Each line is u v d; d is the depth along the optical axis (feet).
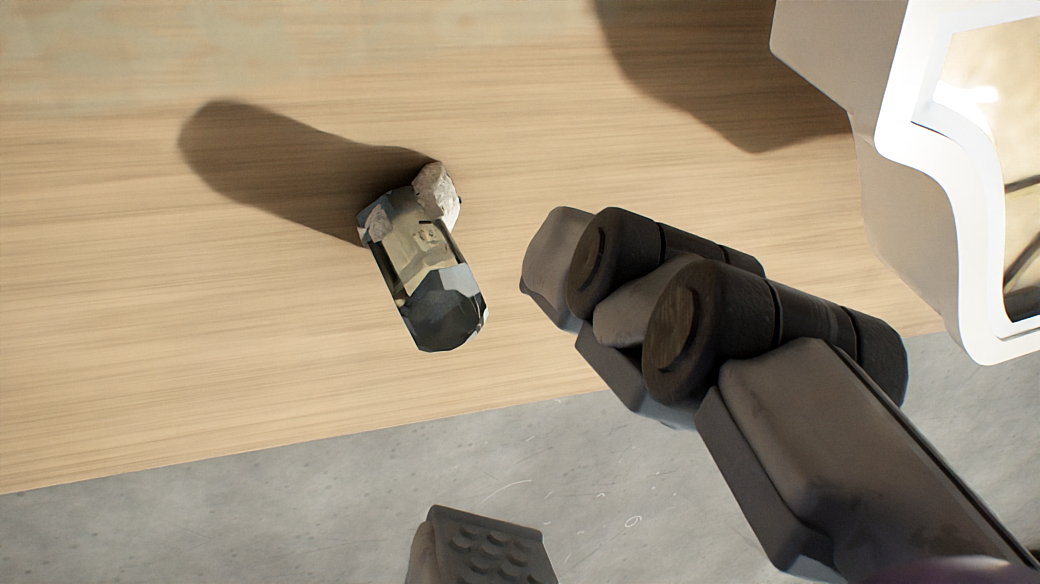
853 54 0.629
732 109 0.901
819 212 1.033
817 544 0.196
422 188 0.784
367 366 0.930
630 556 6.846
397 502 5.550
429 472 5.492
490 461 5.631
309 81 0.732
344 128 0.766
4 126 0.670
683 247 0.339
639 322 0.298
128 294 0.786
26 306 0.759
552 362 1.023
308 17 0.701
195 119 0.717
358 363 0.924
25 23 0.633
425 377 0.968
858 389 0.229
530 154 0.848
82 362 0.810
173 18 0.667
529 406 5.461
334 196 0.801
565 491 6.084
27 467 0.855
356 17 0.715
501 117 0.814
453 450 5.452
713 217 0.979
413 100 0.774
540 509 6.103
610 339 0.310
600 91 0.835
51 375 0.806
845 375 0.234
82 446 0.863
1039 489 8.724
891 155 0.634
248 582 5.499
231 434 0.919
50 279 0.753
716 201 0.967
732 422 0.231
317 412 0.943
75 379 0.817
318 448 5.050
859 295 1.149
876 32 0.591
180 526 5.028
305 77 0.728
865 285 1.142
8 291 0.746
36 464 0.857
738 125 0.916
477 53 0.769
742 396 0.230
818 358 0.241
